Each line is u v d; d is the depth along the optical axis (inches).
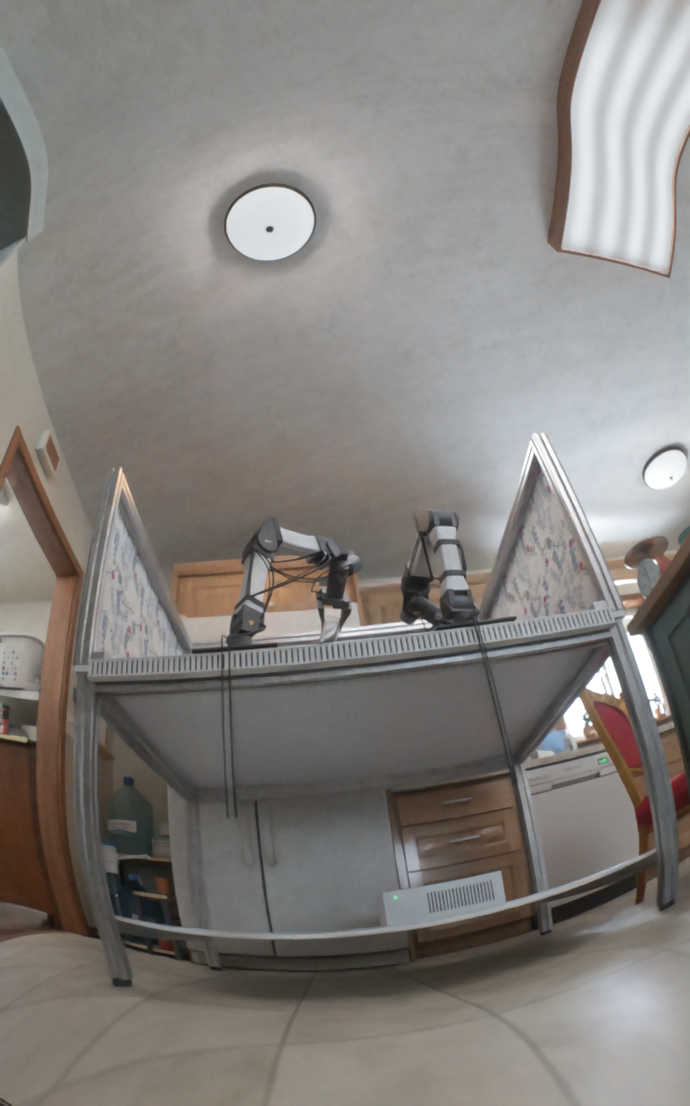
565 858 85.01
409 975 51.20
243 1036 18.77
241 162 67.62
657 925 26.72
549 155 68.33
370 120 63.71
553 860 84.99
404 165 71.41
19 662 97.34
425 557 68.07
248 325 91.50
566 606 67.33
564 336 99.61
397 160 70.58
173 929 35.31
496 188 75.13
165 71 46.11
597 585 56.27
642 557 61.64
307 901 74.77
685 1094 11.63
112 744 119.29
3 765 83.37
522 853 87.77
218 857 78.53
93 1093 15.55
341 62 50.06
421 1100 12.39
